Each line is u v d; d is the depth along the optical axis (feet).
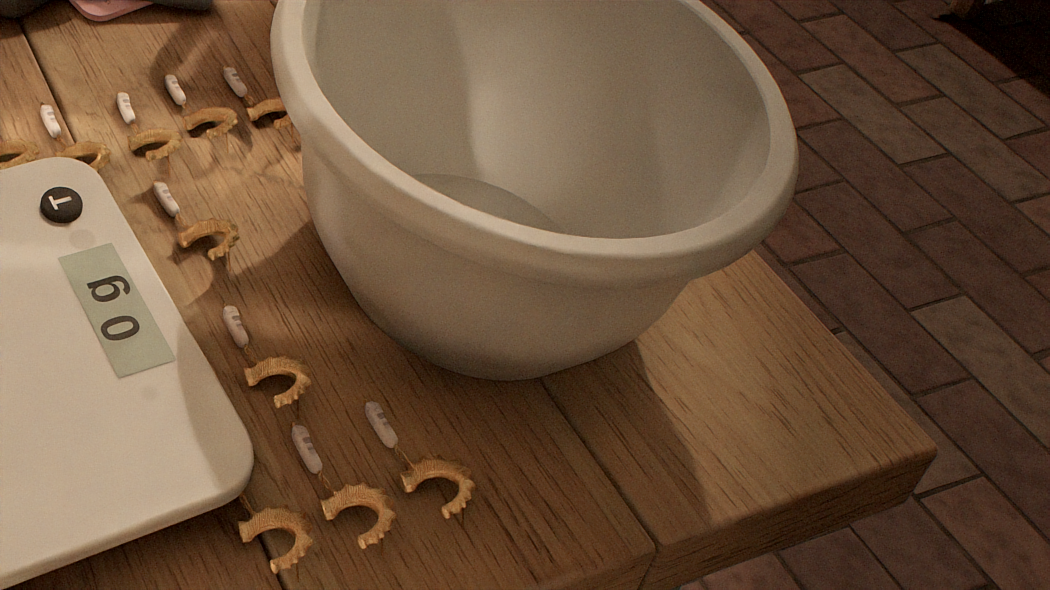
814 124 6.874
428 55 1.740
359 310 1.593
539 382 1.531
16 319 1.456
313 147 1.363
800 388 1.549
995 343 5.773
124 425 1.359
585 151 1.701
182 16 2.024
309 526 1.322
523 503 1.402
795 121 6.867
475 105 1.761
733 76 1.496
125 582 1.300
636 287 1.251
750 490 1.435
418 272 1.370
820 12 7.661
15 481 1.299
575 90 1.701
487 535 1.369
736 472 1.452
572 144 1.713
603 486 1.425
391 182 1.289
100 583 1.297
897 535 4.987
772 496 1.431
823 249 6.149
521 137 1.748
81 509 1.281
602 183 1.679
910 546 4.955
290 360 1.484
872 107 7.005
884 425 1.516
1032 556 4.960
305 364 1.524
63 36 1.964
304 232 1.687
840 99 7.038
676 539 1.384
